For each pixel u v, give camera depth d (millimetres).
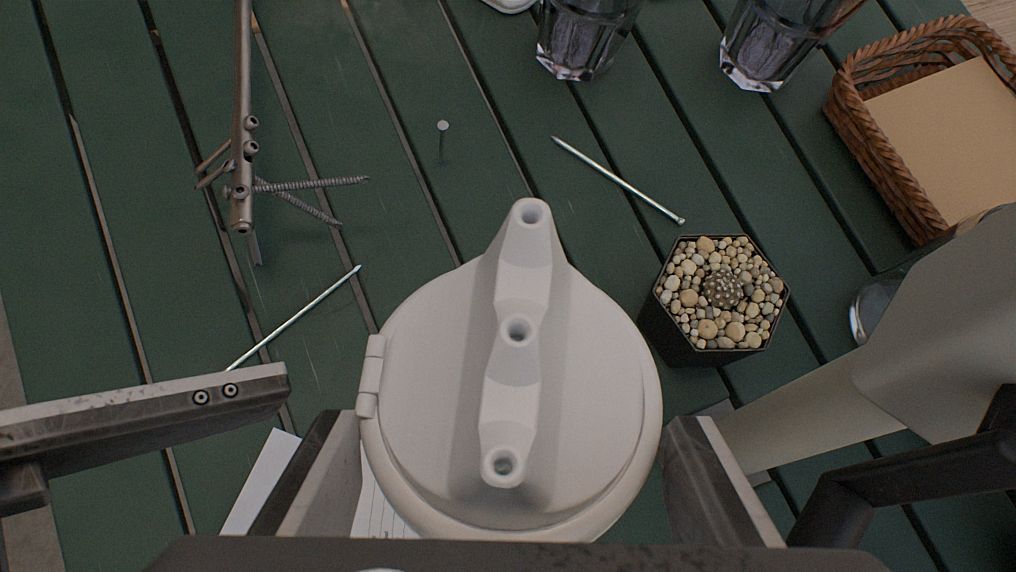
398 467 163
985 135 581
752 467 438
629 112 601
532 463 127
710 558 97
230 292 520
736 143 600
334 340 515
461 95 592
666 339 504
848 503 276
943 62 634
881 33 652
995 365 218
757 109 613
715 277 482
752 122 609
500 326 131
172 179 545
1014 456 204
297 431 492
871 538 502
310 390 502
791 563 96
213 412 167
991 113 588
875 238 582
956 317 224
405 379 161
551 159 580
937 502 515
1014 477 209
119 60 575
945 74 598
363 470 486
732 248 496
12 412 147
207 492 474
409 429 156
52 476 169
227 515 471
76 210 531
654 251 562
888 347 256
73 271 515
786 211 583
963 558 504
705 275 496
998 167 572
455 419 150
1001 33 1041
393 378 161
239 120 480
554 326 144
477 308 153
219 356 504
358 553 98
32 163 540
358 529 473
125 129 556
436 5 620
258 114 570
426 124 580
